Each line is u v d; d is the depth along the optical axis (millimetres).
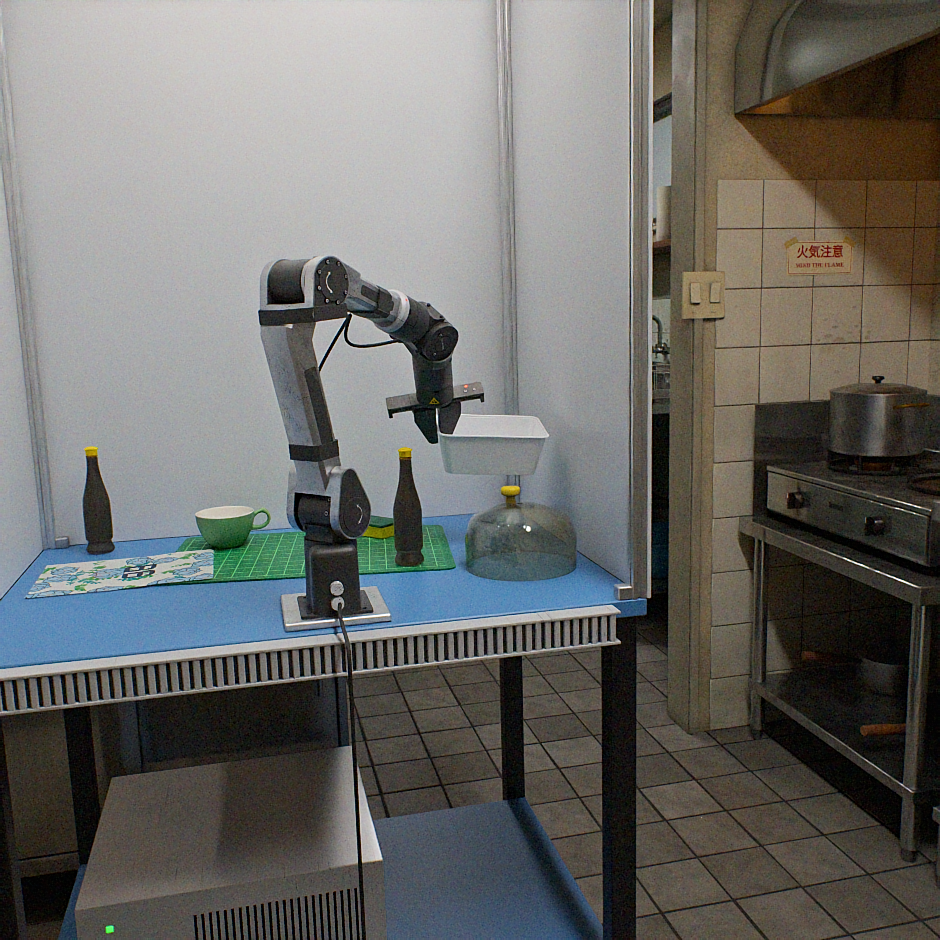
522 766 1843
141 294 1587
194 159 1573
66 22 1497
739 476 2533
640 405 1191
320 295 1088
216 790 1541
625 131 1199
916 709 1927
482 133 1679
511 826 1748
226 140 1581
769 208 2432
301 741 1935
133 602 1279
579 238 1384
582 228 1370
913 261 2557
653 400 3346
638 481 1207
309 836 1396
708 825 2155
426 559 1449
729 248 2423
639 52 1120
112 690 1059
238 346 1637
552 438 1570
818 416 2522
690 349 2447
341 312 1118
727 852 2050
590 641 1191
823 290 2506
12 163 1492
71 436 1596
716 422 2492
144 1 1519
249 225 1610
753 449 2530
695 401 2459
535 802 2279
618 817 1284
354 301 1177
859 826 2134
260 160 1598
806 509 2294
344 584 1157
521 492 1772
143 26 1524
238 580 1365
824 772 2385
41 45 1494
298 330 1090
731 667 2620
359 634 1132
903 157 2505
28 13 1483
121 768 1836
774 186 2426
